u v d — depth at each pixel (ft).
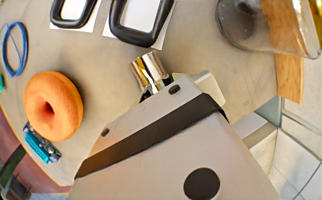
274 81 0.660
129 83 0.530
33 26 0.357
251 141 0.859
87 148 0.594
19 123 0.473
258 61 0.597
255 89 0.648
